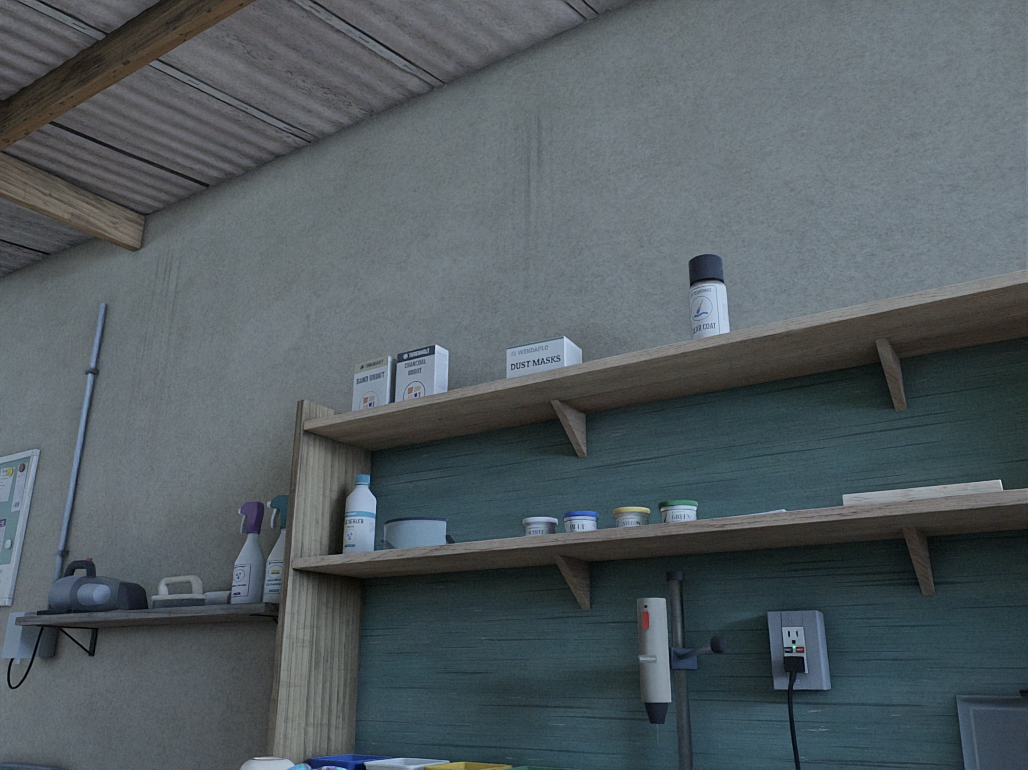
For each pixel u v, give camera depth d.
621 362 1.479
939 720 1.272
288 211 2.526
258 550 2.066
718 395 1.605
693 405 1.628
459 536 1.843
